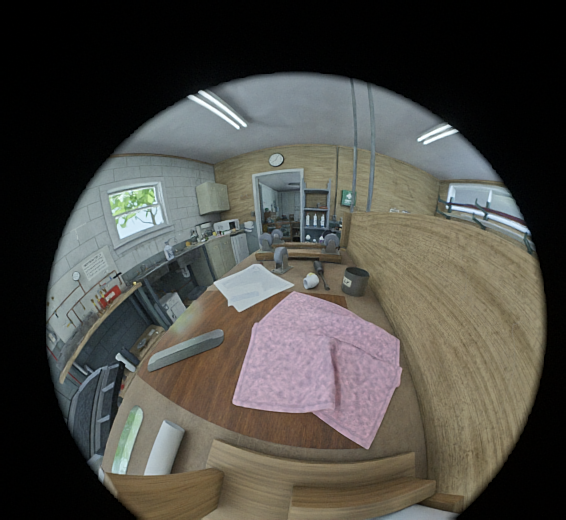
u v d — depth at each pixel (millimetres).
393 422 144
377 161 1114
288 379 206
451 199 802
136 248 823
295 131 756
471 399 62
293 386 197
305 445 136
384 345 241
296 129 707
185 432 130
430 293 166
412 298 219
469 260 76
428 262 162
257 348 251
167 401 160
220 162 1326
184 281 1831
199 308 361
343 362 218
